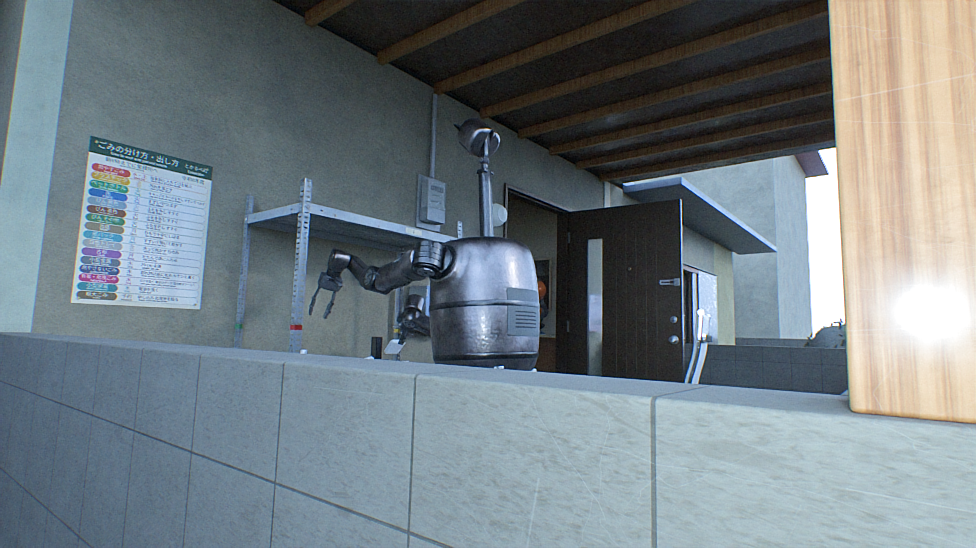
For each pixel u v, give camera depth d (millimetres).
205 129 2230
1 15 2109
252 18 2421
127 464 789
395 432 437
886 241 258
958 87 248
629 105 3506
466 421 391
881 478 238
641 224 4244
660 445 301
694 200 5777
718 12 2554
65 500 952
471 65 3121
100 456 864
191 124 2187
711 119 3646
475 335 1728
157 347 821
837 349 3870
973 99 244
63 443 996
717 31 2711
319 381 511
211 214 2231
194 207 2178
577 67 3111
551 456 344
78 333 1852
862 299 262
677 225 4085
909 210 254
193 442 663
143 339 2009
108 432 853
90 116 1913
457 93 3489
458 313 1754
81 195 1880
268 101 2462
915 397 245
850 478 245
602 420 324
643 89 3364
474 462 383
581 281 4477
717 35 2726
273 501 538
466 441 389
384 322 2939
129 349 835
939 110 251
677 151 4458
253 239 2370
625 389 350
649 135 4123
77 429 953
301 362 544
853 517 243
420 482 414
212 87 2262
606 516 316
